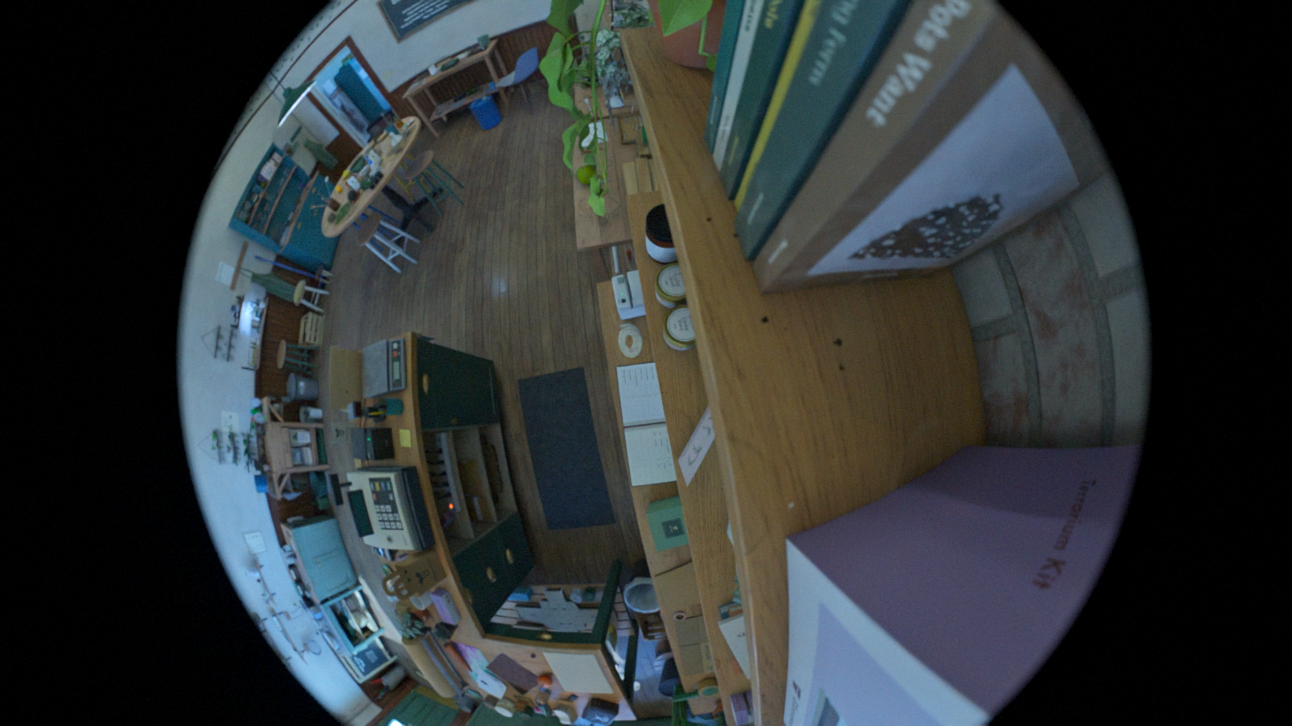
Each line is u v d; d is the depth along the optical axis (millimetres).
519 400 1820
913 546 68
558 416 1806
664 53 174
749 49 67
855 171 52
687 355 473
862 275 123
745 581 112
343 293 1927
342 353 794
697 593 828
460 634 733
